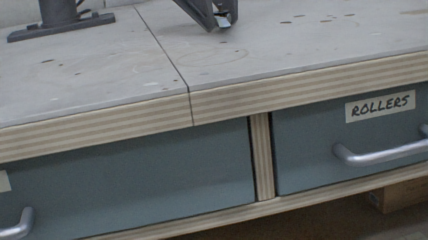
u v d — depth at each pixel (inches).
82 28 33.83
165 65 20.30
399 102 19.84
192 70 18.96
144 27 30.39
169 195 19.09
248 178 19.52
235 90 17.43
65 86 19.39
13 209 18.05
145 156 18.44
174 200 19.19
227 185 19.43
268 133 19.30
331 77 17.99
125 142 18.14
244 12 30.75
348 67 18.00
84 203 18.53
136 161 18.43
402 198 38.90
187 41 24.37
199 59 20.48
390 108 19.84
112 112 16.83
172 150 18.57
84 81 19.70
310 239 37.39
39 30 33.51
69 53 25.92
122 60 22.35
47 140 16.67
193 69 19.08
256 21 27.20
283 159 19.57
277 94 17.78
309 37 21.81
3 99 18.93
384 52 18.15
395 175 21.07
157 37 26.47
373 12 25.84
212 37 24.49
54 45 29.15
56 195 18.22
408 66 18.48
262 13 29.55
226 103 17.51
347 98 19.33
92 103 16.69
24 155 16.66
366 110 19.64
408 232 36.11
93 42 28.00
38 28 34.76
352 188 20.81
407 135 20.40
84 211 18.62
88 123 16.78
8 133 16.33
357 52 18.42
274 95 17.77
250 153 19.33
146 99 16.97
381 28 21.89
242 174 19.41
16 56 27.69
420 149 18.76
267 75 17.54
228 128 18.74
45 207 18.27
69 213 18.53
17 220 18.21
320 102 19.16
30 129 16.45
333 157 19.99
